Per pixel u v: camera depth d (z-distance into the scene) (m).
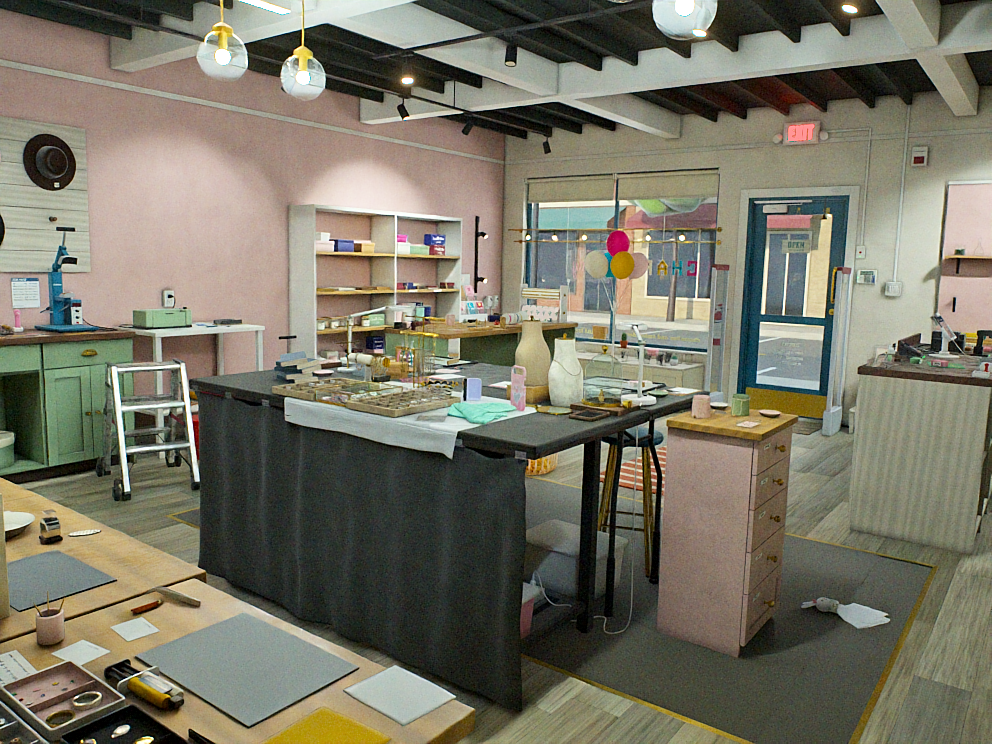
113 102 5.469
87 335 4.880
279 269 6.764
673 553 2.954
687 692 2.596
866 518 4.224
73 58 5.222
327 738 0.850
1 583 1.100
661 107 7.485
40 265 5.164
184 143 5.934
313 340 6.725
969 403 3.880
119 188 5.564
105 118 5.435
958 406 3.910
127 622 1.104
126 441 5.181
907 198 6.701
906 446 4.072
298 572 3.008
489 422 2.577
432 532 2.582
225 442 3.219
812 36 4.868
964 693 2.621
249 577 3.223
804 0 4.431
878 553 3.925
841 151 6.988
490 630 2.449
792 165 7.256
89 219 5.415
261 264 6.609
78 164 5.298
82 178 5.329
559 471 5.355
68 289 5.346
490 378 3.563
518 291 9.278
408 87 6.893
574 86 5.924
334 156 7.137
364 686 0.956
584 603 2.970
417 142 8.003
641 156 8.169
